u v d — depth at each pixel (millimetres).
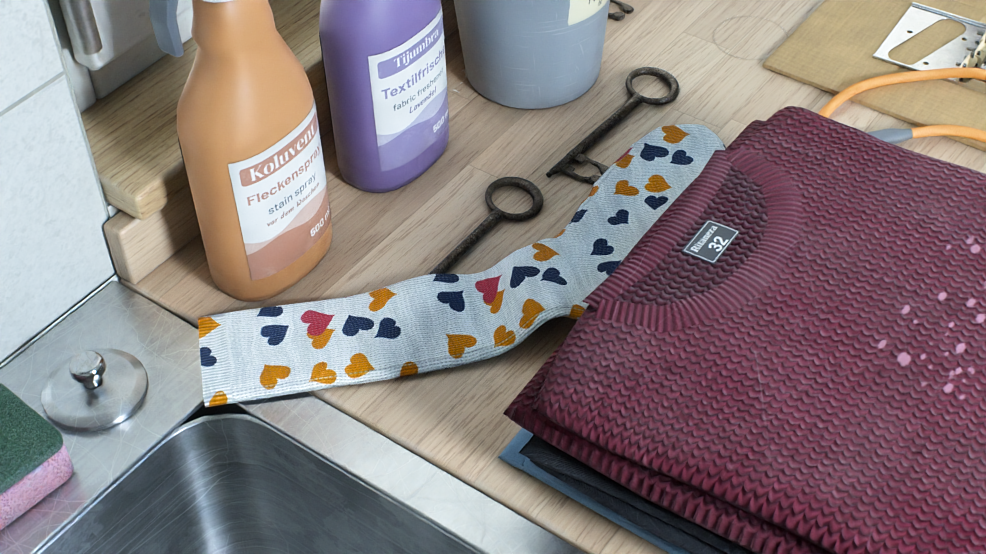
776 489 647
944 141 958
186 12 925
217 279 862
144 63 912
